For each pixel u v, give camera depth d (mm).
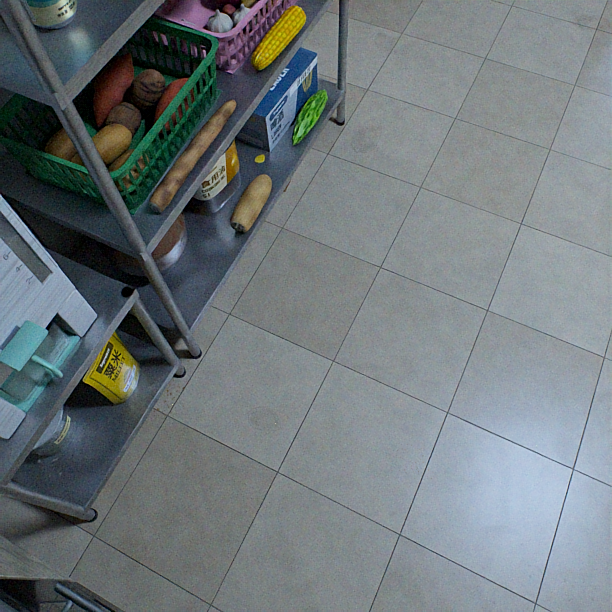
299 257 1562
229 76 1186
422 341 1438
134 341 1372
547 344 1425
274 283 1527
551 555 1205
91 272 1057
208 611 1174
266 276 1537
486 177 1672
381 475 1290
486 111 1792
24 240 776
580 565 1194
